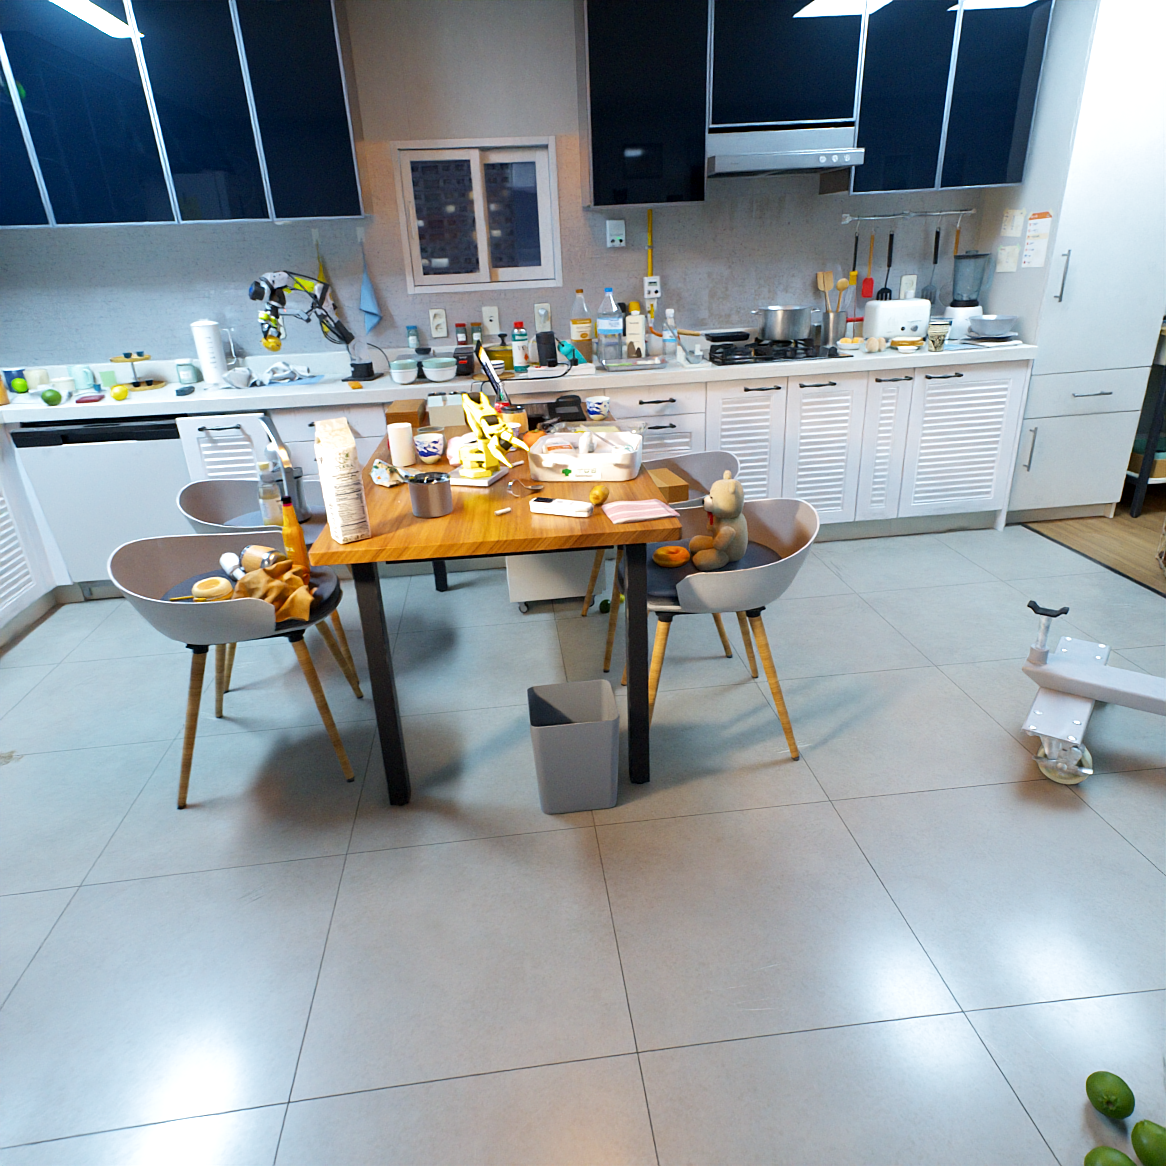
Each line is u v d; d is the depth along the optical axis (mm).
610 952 1633
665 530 1779
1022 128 3338
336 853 1938
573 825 1990
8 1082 1449
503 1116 1341
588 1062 1420
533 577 3074
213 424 3092
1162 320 3686
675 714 2433
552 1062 1423
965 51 3209
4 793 2230
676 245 3675
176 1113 1377
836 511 3634
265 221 3171
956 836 1901
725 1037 1452
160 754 2364
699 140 3219
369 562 1823
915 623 2925
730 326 3839
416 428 2901
